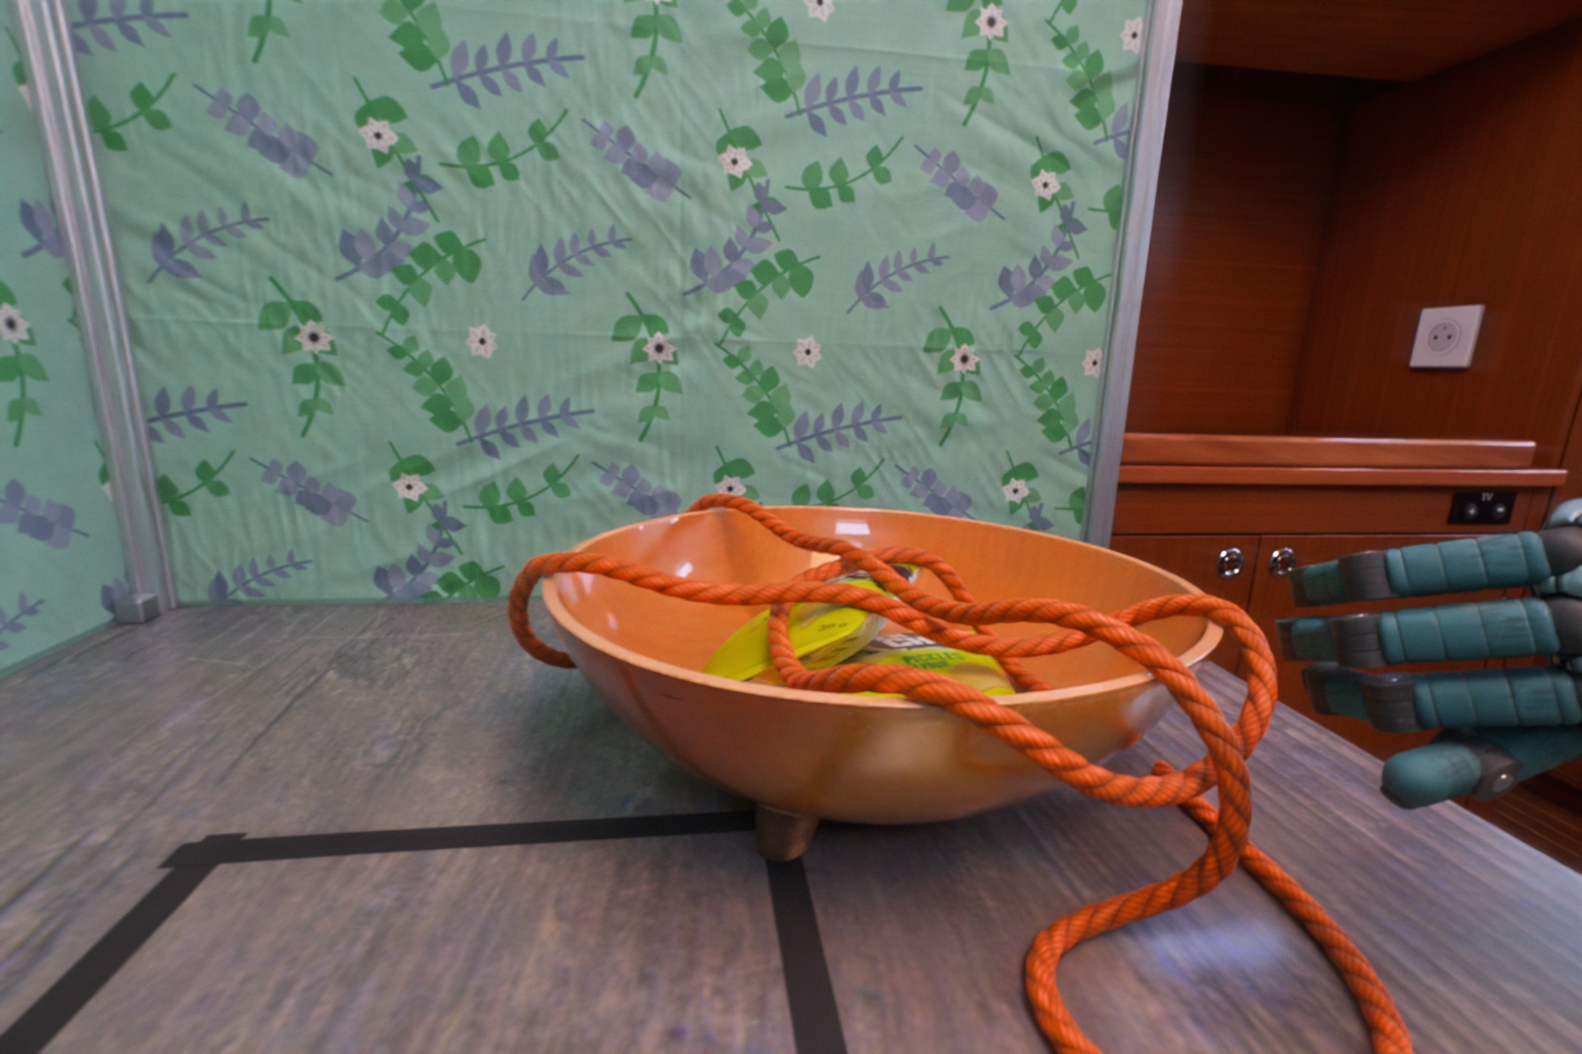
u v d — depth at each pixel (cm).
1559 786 188.9
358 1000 24.6
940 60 59.0
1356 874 32.6
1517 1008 26.1
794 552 53.4
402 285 57.0
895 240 61.7
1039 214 63.0
